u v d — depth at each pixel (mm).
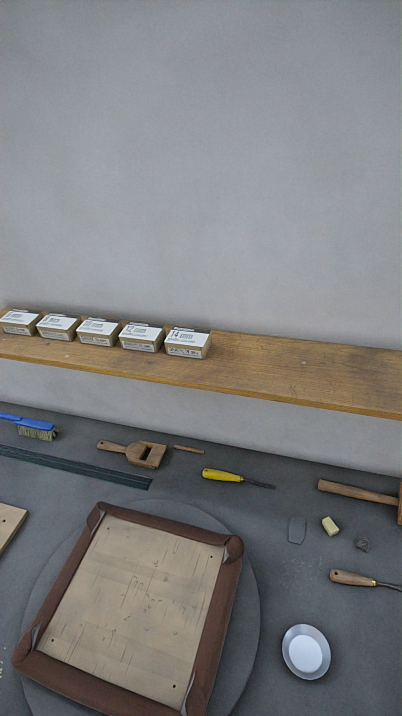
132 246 1047
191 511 1215
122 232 1030
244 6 682
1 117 933
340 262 911
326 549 1136
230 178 868
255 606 1003
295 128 773
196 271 1038
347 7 645
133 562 1055
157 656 890
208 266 1018
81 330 1107
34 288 1247
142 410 1469
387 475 1301
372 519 1192
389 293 922
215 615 939
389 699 875
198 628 926
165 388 1357
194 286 1068
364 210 828
